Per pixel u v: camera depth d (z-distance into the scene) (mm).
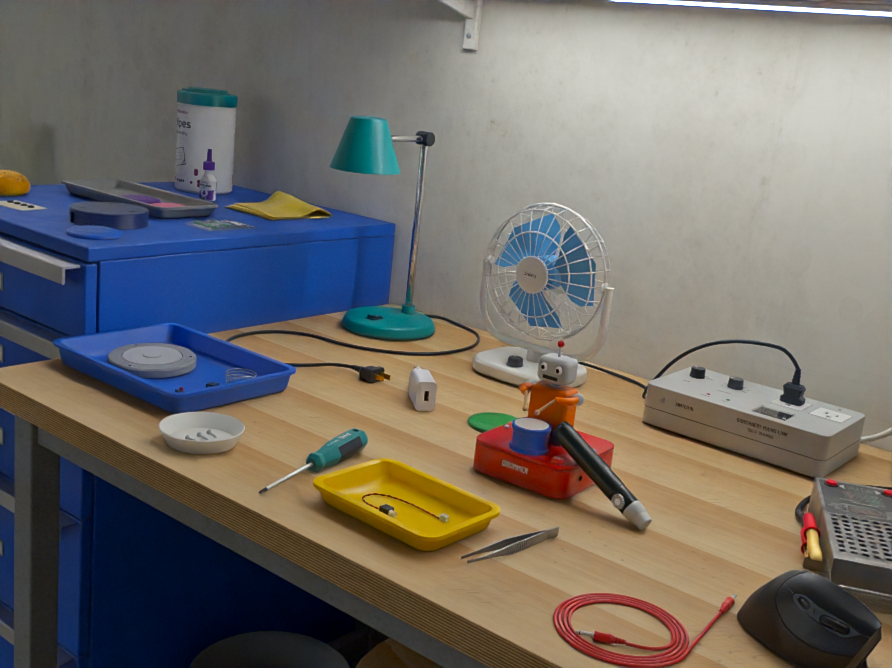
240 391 1258
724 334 1467
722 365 1475
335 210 1894
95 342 1374
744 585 939
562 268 1448
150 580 1584
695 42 1437
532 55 1603
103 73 2299
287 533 955
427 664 1234
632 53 1498
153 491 1145
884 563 914
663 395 1323
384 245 1812
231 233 1568
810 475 1217
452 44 1695
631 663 789
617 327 1573
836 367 1375
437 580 889
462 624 835
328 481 1021
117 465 1115
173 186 1972
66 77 2389
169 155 2193
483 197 1697
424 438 1215
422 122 1756
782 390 1425
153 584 1590
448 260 1760
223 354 1399
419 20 1731
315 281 1703
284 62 1942
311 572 998
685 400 1305
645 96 1494
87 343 1365
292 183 1972
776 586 842
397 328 1608
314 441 1169
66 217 1554
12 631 1576
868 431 1360
